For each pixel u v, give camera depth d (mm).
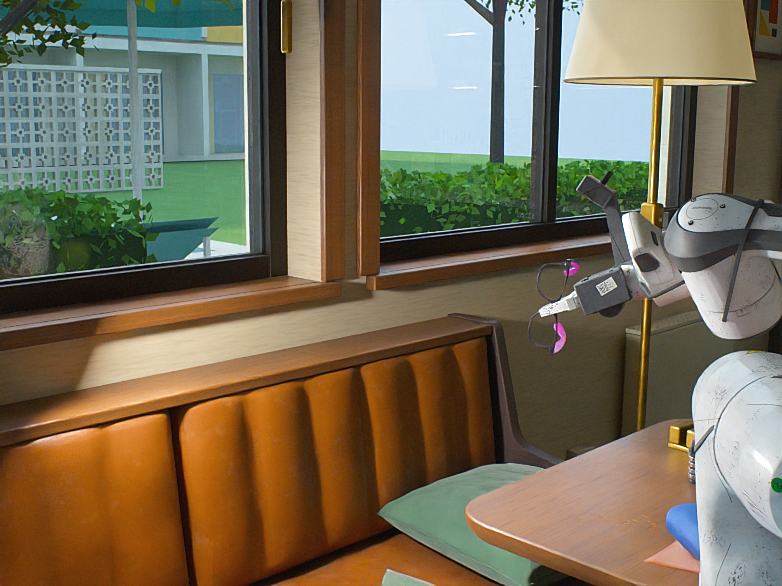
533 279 2416
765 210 1027
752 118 3142
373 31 1917
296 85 1906
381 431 1862
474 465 2057
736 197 1057
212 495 1603
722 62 1909
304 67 1883
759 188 3242
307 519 1734
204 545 1599
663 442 1563
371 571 1750
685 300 2978
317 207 1905
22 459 1383
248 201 2060
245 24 1997
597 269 2612
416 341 1944
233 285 1870
